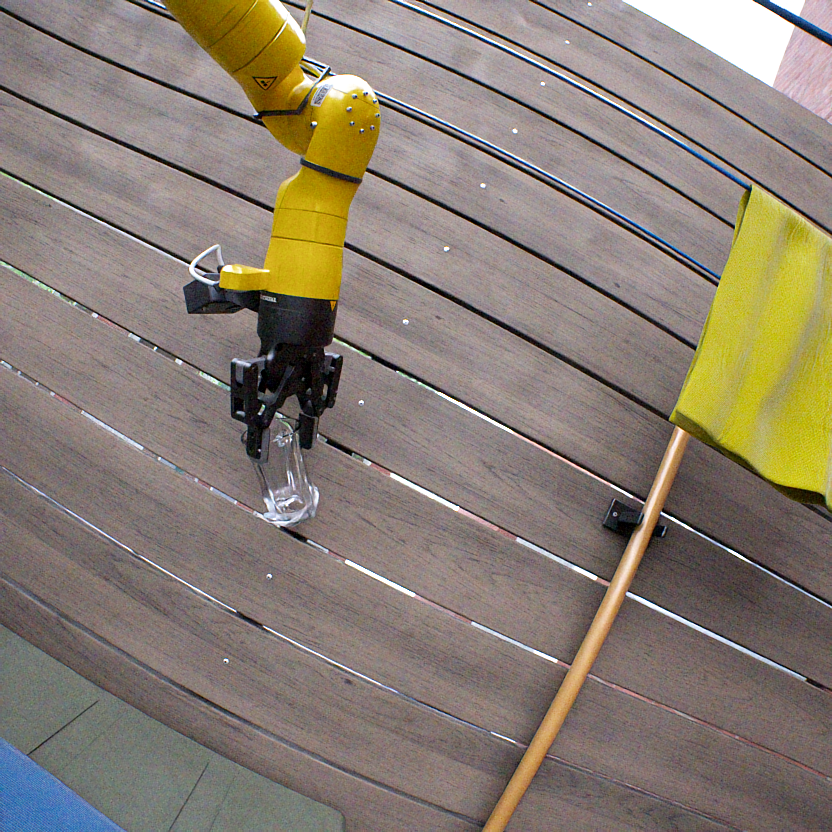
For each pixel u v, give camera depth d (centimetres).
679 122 76.7
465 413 66.0
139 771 41.7
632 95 76.4
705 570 66.4
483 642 62.4
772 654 65.7
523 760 56.6
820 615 67.3
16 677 44.1
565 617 63.7
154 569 59.9
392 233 68.5
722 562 66.8
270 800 47.6
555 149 73.1
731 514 67.9
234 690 58.6
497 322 68.8
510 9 76.7
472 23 75.8
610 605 59.3
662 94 77.2
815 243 44.9
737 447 41.7
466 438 65.6
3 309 61.9
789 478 41.9
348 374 65.3
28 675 45.4
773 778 63.2
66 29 68.5
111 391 62.0
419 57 74.1
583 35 77.4
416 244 68.6
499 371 67.2
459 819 58.9
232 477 62.2
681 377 69.9
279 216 42.8
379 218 68.6
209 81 69.4
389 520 63.3
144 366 62.9
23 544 58.2
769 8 31.6
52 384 61.3
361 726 59.5
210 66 69.8
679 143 46.2
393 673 60.8
